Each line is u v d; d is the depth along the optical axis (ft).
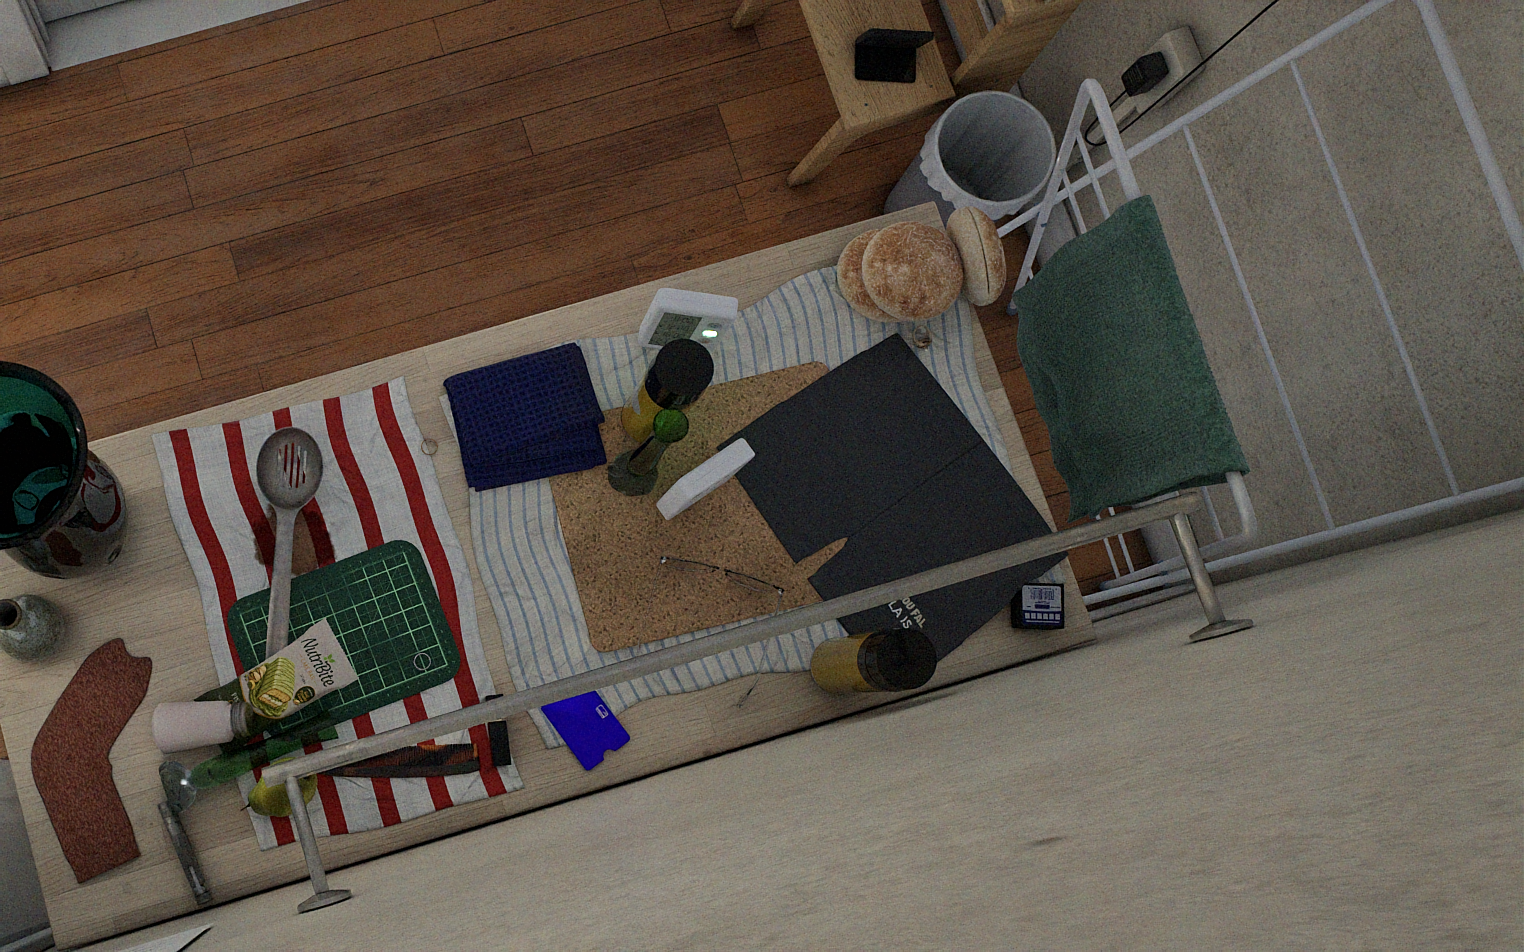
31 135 8.067
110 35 8.143
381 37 8.151
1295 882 0.837
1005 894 1.053
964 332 4.954
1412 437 5.728
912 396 4.914
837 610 3.262
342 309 7.898
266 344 7.869
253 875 4.681
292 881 4.688
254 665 4.776
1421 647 1.837
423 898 2.566
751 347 4.951
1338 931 0.715
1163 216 6.846
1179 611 5.373
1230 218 6.399
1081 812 1.326
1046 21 6.753
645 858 2.087
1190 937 0.785
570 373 4.877
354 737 4.747
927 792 1.858
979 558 3.283
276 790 4.484
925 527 4.842
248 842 4.697
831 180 8.004
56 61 8.125
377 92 8.099
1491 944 0.628
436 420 4.919
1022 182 7.349
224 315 7.896
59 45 8.135
